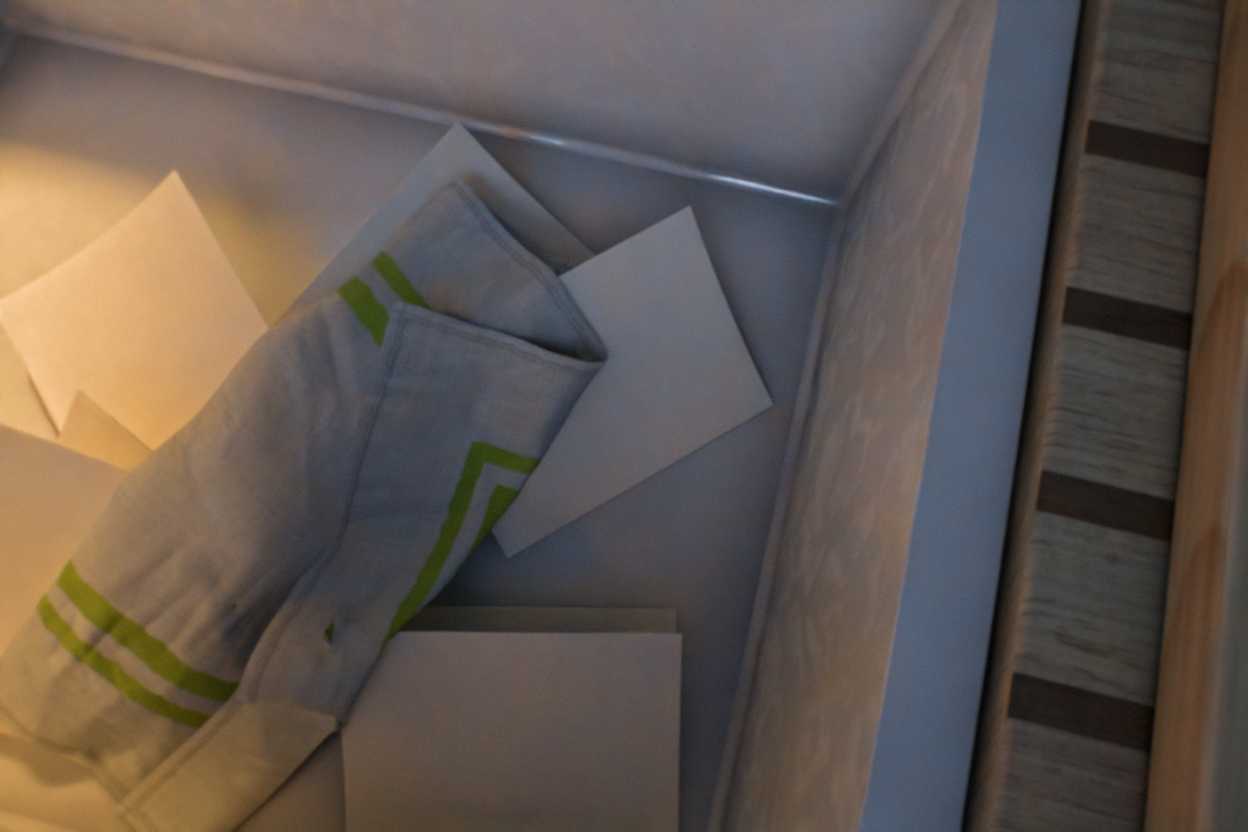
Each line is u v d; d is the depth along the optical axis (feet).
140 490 1.229
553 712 1.390
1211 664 0.666
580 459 1.529
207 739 1.437
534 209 1.610
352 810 1.425
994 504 0.807
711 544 1.533
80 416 1.343
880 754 0.760
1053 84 0.903
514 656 1.355
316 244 1.670
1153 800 0.696
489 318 1.391
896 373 0.994
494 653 1.354
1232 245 0.764
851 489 1.080
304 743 1.429
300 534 1.320
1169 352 0.803
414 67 1.587
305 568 1.370
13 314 1.471
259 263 1.663
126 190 1.701
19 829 1.433
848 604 0.963
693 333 1.525
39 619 1.280
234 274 1.422
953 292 0.854
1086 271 0.821
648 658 1.353
